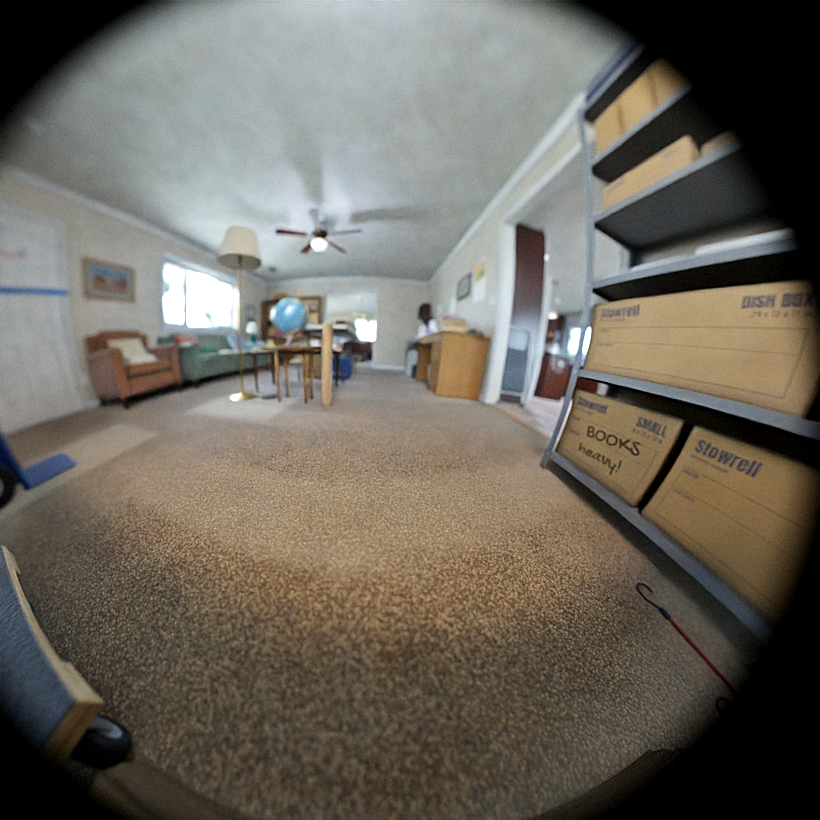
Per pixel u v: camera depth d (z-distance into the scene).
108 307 1.060
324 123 0.582
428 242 2.288
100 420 0.839
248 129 0.524
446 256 2.619
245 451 0.751
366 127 0.623
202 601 0.212
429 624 0.226
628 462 0.313
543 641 0.148
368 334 8.974
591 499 0.451
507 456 0.808
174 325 2.032
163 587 0.204
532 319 1.632
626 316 0.297
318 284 4.283
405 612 0.251
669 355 0.187
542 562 0.296
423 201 1.420
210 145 0.551
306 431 0.995
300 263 3.270
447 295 2.965
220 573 0.275
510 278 1.358
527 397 2.019
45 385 0.594
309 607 0.253
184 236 1.589
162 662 0.099
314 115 0.512
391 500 0.552
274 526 0.424
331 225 2.022
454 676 0.140
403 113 0.493
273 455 0.747
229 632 0.179
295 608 0.247
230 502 0.472
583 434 0.507
